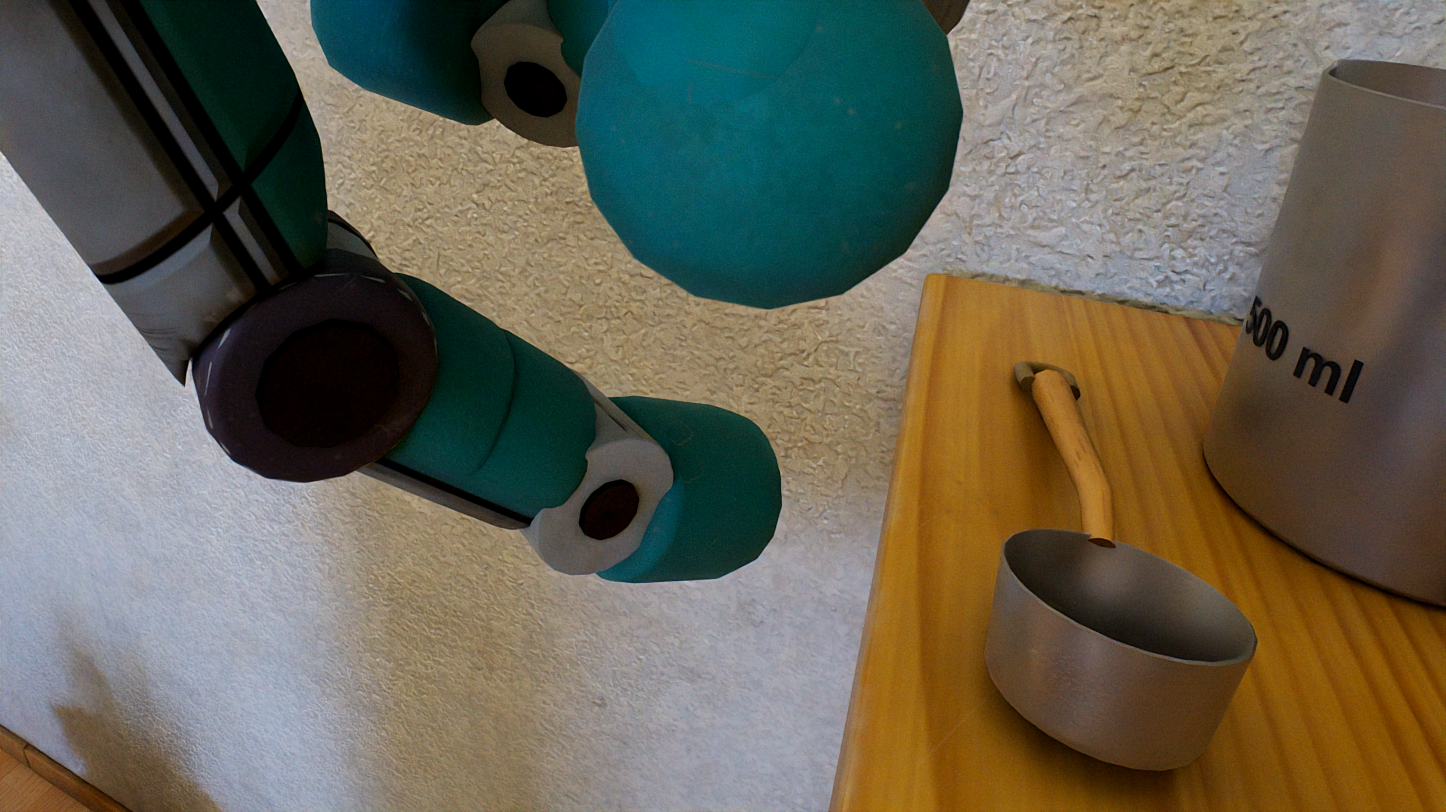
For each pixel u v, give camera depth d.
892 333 0.377
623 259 0.423
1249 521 0.199
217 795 0.820
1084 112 0.317
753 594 0.456
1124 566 0.159
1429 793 0.132
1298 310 0.185
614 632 0.509
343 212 0.489
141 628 0.765
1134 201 0.319
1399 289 0.163
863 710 0.152
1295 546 0.188
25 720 0.983
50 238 0.623
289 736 0.716
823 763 0.475
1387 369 0.167
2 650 0.937
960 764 0.141
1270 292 0.196
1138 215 0.320
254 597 0.663
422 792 0.658
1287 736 0.144
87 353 0.650
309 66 0.466
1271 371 0.193
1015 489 0.212
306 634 0.649
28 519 0.792
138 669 0.798
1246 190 0.302
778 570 0.444
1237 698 0.152
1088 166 0.323
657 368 0.435
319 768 0.713
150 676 0.792
